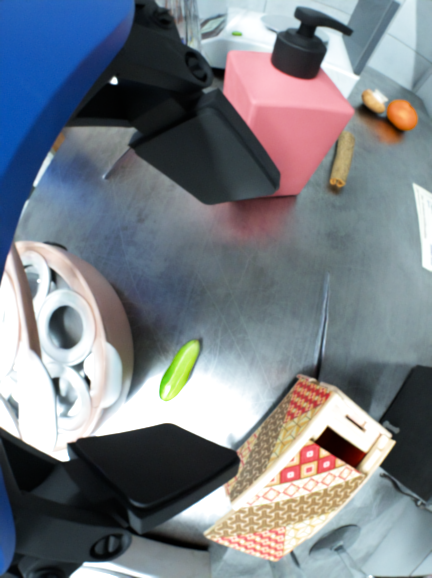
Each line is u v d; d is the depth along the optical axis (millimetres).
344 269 236
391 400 215
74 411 135
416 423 160
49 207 222
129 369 167
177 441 62
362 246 243
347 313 228
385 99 260
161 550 144
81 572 81
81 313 144
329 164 260
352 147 250
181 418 198
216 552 165
